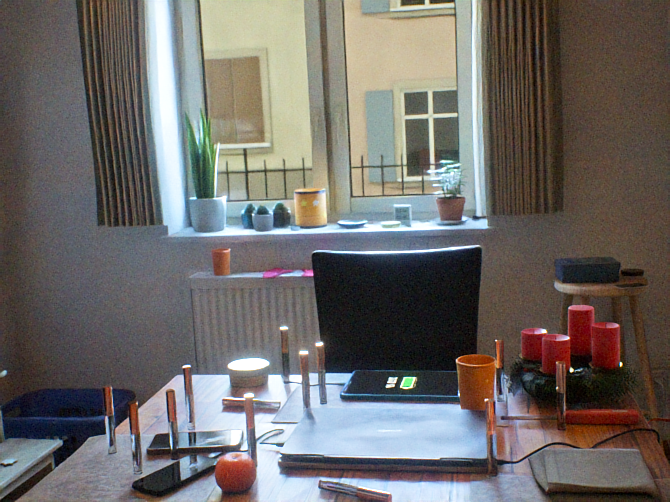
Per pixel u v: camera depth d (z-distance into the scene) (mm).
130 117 3213
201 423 1575
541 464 1277
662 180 3037
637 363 3154
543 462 1283
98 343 3494
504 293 3192
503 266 3177
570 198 3099
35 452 2847
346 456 1336
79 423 3123
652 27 2962
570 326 1664
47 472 2936
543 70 2957
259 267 3331
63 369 3538
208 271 3368
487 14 2964
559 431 1448
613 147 3046
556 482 1183
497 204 3047
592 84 3024
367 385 1714
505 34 2951
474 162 3363
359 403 1637
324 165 3462
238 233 3317
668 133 3009
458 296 2114
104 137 3246
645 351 2825
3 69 3372
